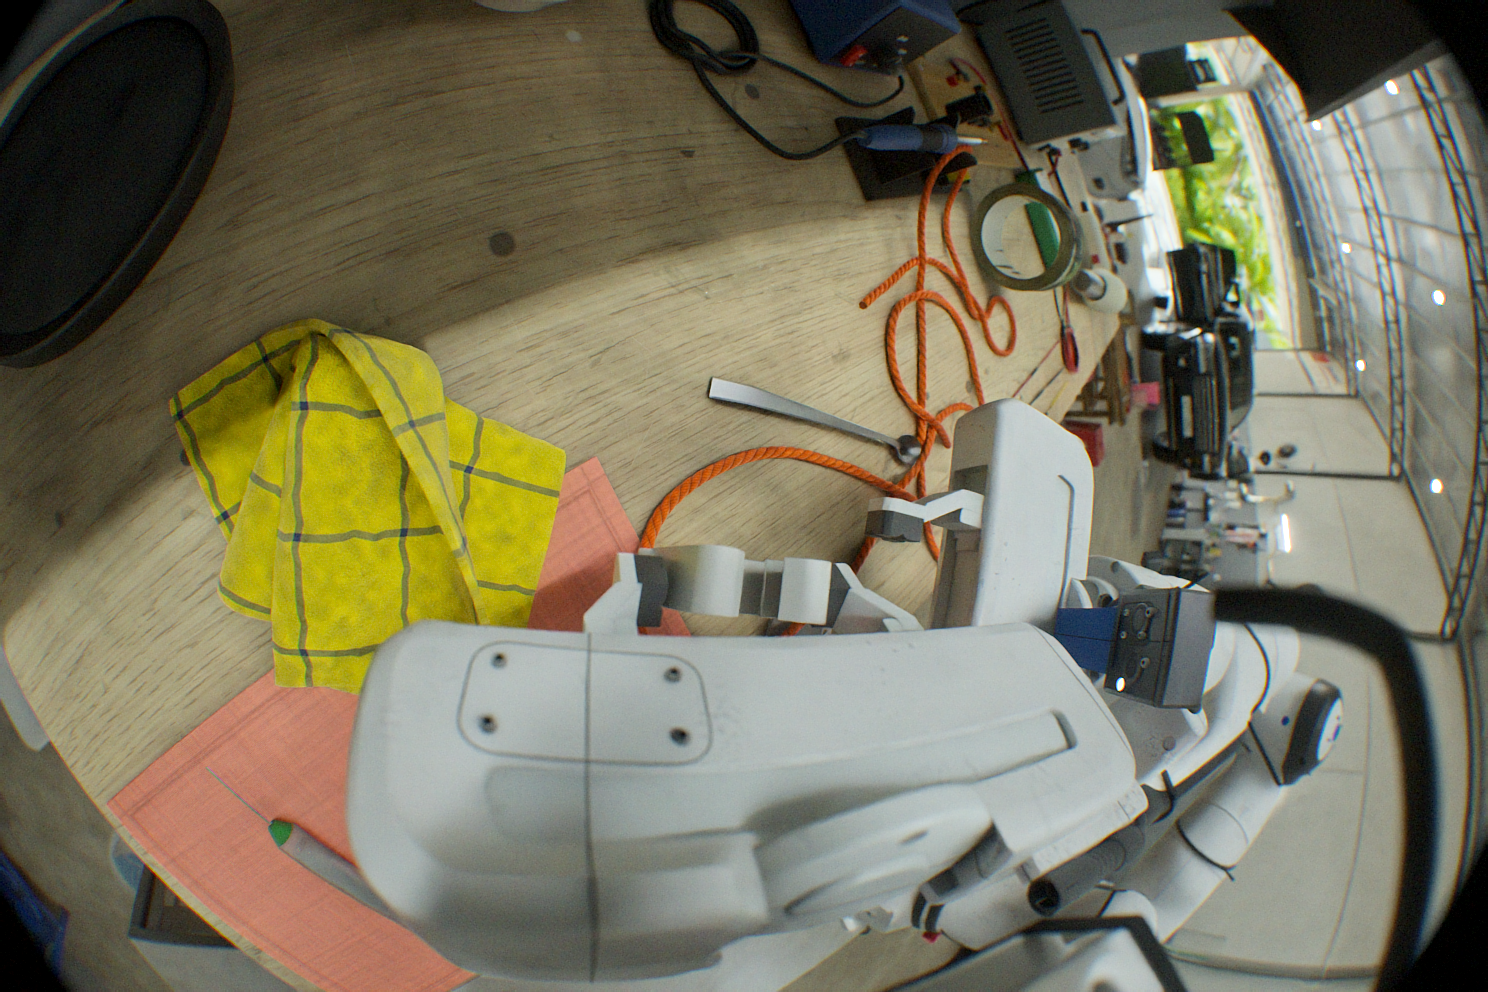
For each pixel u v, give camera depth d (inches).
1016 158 20.56
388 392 5.72
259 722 5.39
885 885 3.22
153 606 4.39
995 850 3.47
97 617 3.57
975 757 4.16
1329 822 75.00
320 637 5.62
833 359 12.85
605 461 9.31
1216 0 11.86
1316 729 9.52
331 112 5.57
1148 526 234.91
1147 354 229.53
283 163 5.26
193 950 4.16
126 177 2.96
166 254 4.19
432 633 3.99
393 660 3.52
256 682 5.45
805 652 4.98
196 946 4.34
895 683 4.80
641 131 9.27
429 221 7.05
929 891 3.87
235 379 5.24
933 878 4.00
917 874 3.30
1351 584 157.28
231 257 5.02
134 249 3.34
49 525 2.92
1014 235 20.65
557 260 8.51
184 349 4.70
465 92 7.00
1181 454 199.99
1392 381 158.34
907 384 14.87
